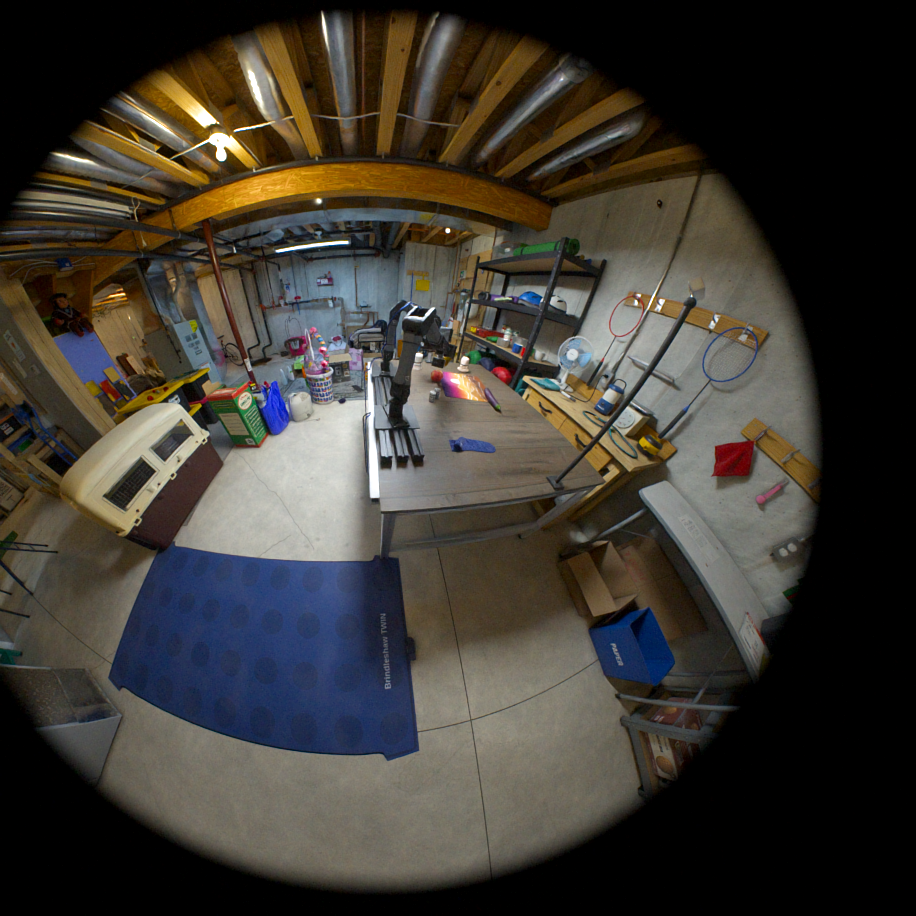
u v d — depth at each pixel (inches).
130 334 99.97
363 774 10.85
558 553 37.83
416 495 22.21
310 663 23.99
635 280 18.80
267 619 28.84
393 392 28.26
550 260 32.02
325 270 124.68
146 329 63.67
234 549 39.66
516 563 37.73
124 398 50.35
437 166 25.39
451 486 23.12
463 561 39.48
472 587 34.96
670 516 14.43
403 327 23.75
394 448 28.27
